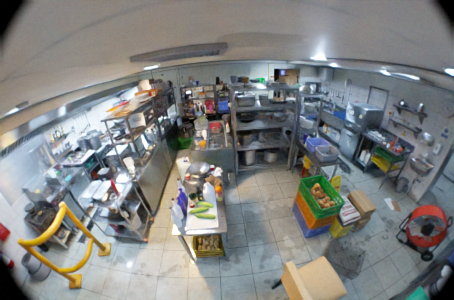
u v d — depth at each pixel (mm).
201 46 526
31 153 1571
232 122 3003
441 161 1384
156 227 2203
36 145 1691
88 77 794
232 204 2623
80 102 2170
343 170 3145
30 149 1552
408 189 2084
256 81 2981
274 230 2110
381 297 899
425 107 1645
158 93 3125
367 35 227
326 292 915
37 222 1195
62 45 148
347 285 1199
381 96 2713
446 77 250
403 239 1419
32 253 727
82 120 2946
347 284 1209
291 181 3025
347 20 178
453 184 1817
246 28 317
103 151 3035
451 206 1408
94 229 2010
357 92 3490
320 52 728
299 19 224
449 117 1176
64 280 1097
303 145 2647
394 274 1062
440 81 484
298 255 1712
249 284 1454
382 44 258
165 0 133
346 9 138
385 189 2410
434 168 1529
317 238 1882
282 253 1774
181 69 4592
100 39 202
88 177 2462
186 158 3052
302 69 4855
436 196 1792
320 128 4820
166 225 2246
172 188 3022
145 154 2503
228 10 195
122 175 2066
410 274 944
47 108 1450
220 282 1494
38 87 373
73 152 2576
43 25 73
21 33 57
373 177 2787
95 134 2867
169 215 2427
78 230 1920
